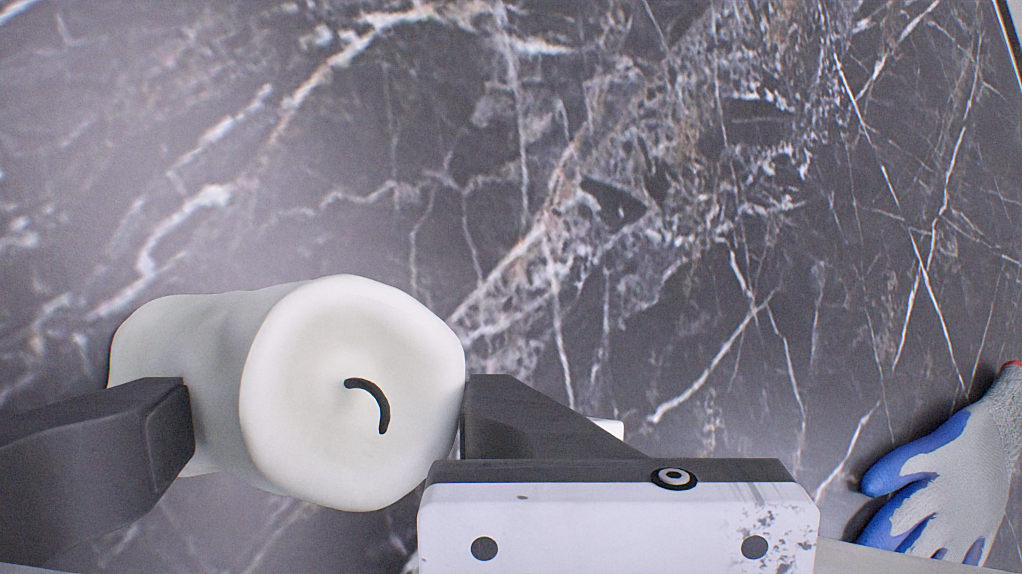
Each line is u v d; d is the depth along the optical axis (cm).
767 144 39.6
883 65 47.3
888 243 46.1
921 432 47.1
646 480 8.3
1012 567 55.1
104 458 13.1
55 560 20.1
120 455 13.3
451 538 7.9
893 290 46.1
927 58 51.1
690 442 34.8
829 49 43.7
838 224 43.0
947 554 45.1
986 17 58.3
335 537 24.8
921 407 47.3
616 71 33.6
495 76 29.7
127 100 22.0
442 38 28.4
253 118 24.1
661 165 34.9
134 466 13.6
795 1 42.0
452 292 27.9
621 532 7.9
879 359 44.7
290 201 24.6
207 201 23.1
